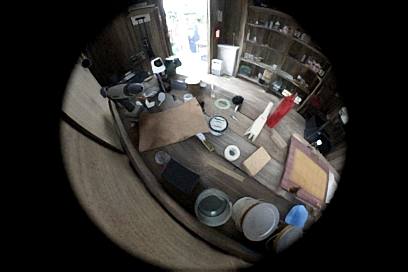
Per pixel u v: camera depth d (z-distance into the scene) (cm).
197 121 41.3
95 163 10.2
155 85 61.6
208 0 69.8
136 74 67.0
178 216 17.7
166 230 11.3
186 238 12.0
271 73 166.3
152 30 71.5
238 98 45.3
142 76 66.2
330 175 17.8
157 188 22.8
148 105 48.6
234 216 19.2
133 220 8.3
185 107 45.5
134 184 17.8
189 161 32.7
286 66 138.7
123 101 31.2
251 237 10.8
